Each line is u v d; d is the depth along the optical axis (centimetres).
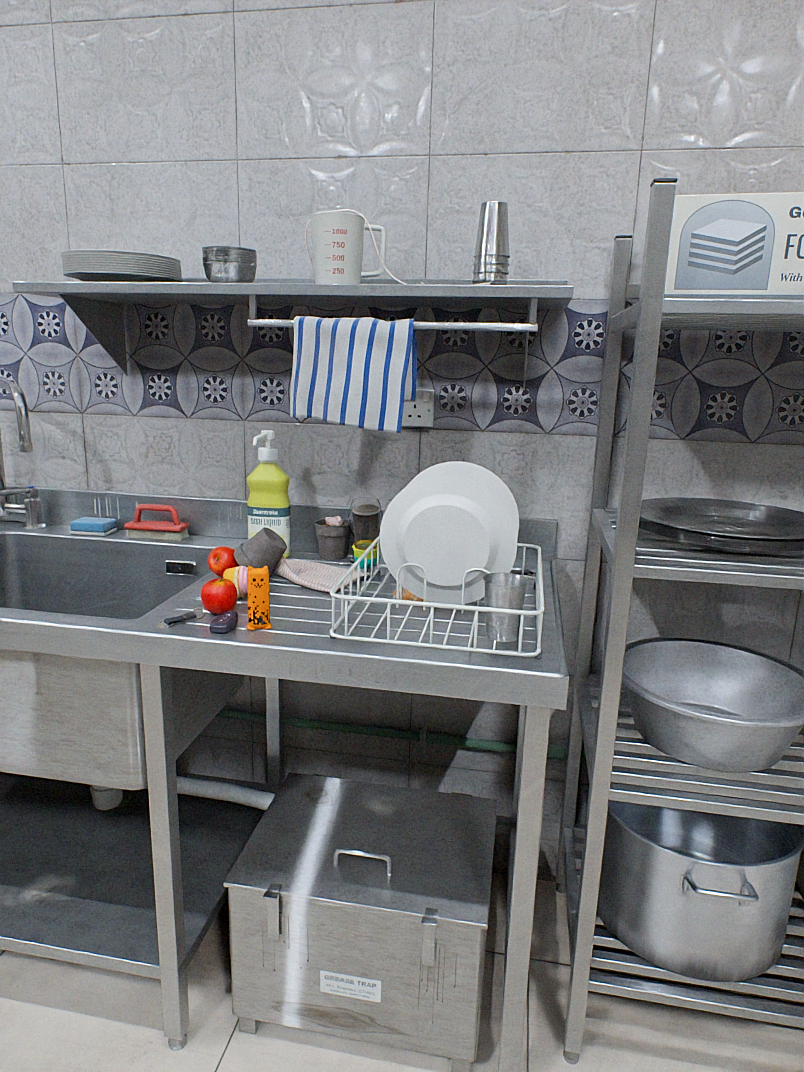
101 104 165.9
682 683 159.4
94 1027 145.5
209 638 115.5
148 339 176.9
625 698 164.3
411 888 135.1
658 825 173.2
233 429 178.3
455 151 154.3
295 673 113.5
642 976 161.1
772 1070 140.3
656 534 137.6
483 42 148.5
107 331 169.6
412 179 157.2
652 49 143.3
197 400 178.3
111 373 180.8
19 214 175.6
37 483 192.1
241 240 167.1
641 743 141.7
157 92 162.9
